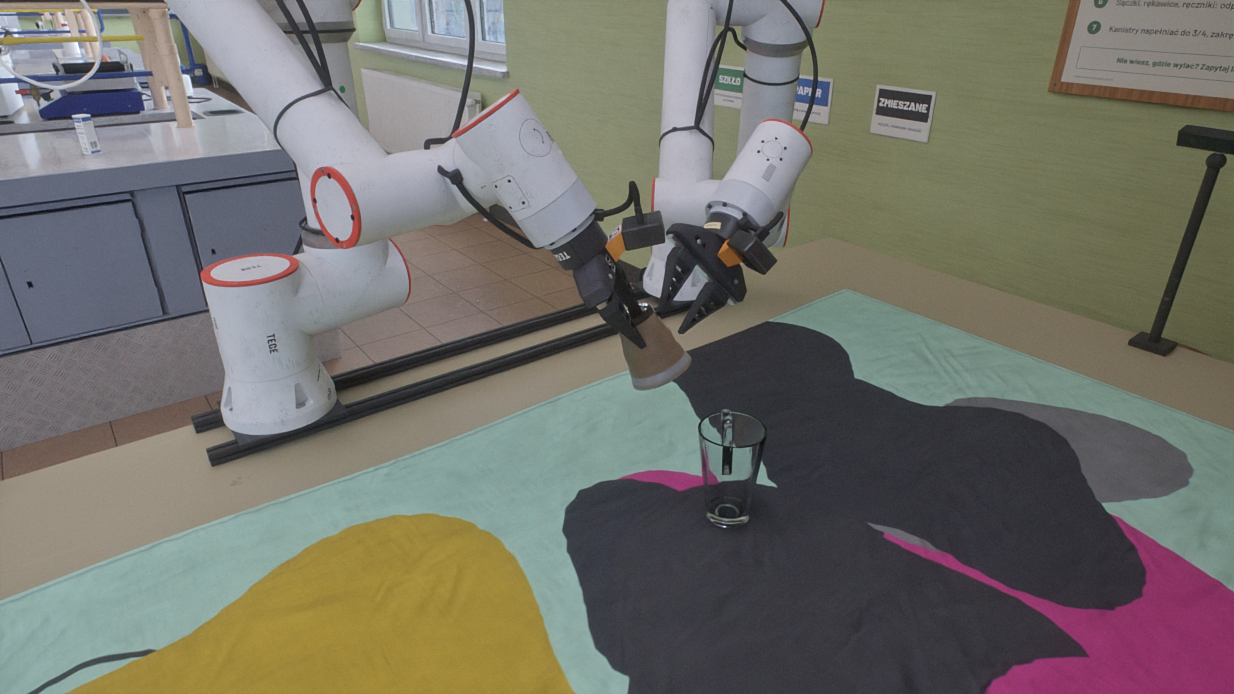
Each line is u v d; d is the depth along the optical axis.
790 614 0.753
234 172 2.550
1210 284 1.892
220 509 0.888
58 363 2.433
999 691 0.675
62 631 0.719
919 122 2.390
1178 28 1.794
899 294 1.547
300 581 0.783
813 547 0.844
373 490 0.924
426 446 1.015
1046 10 2.023
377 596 0.766
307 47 0.735
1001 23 2.123
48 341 2.395
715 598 0.771
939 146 2.364
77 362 2.466
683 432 1.056
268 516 0.877
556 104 3.996
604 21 3.502
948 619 0.751
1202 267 1.896
